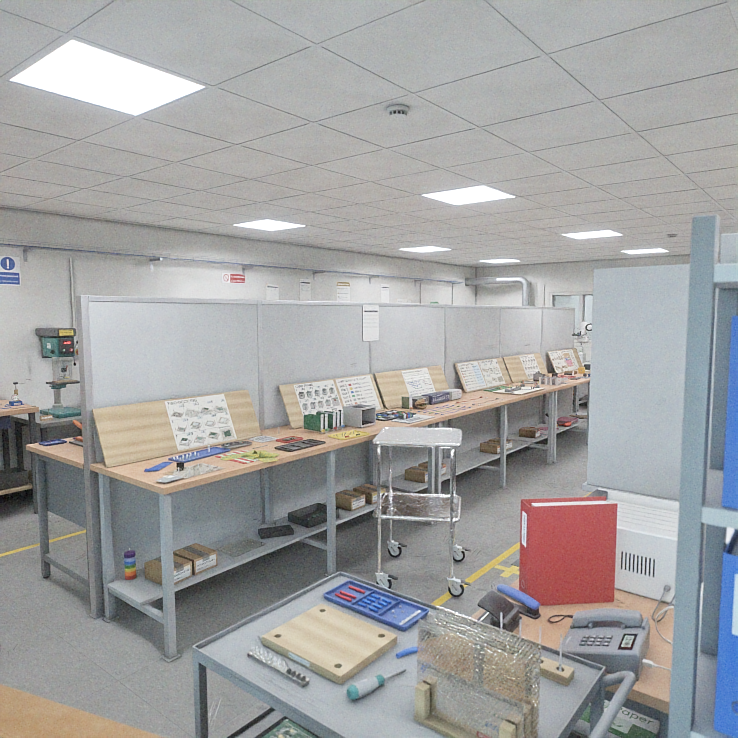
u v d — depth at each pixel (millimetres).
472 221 6035
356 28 1967
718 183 4325
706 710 1072
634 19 1919
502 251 8894
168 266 6466
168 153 3478
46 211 5365
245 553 3556
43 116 2830
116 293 6023
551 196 4778
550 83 2447
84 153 3471
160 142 3258
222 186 4356
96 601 3198
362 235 7066
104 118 2861
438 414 4644
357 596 1758
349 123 2949
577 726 2004
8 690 1034
